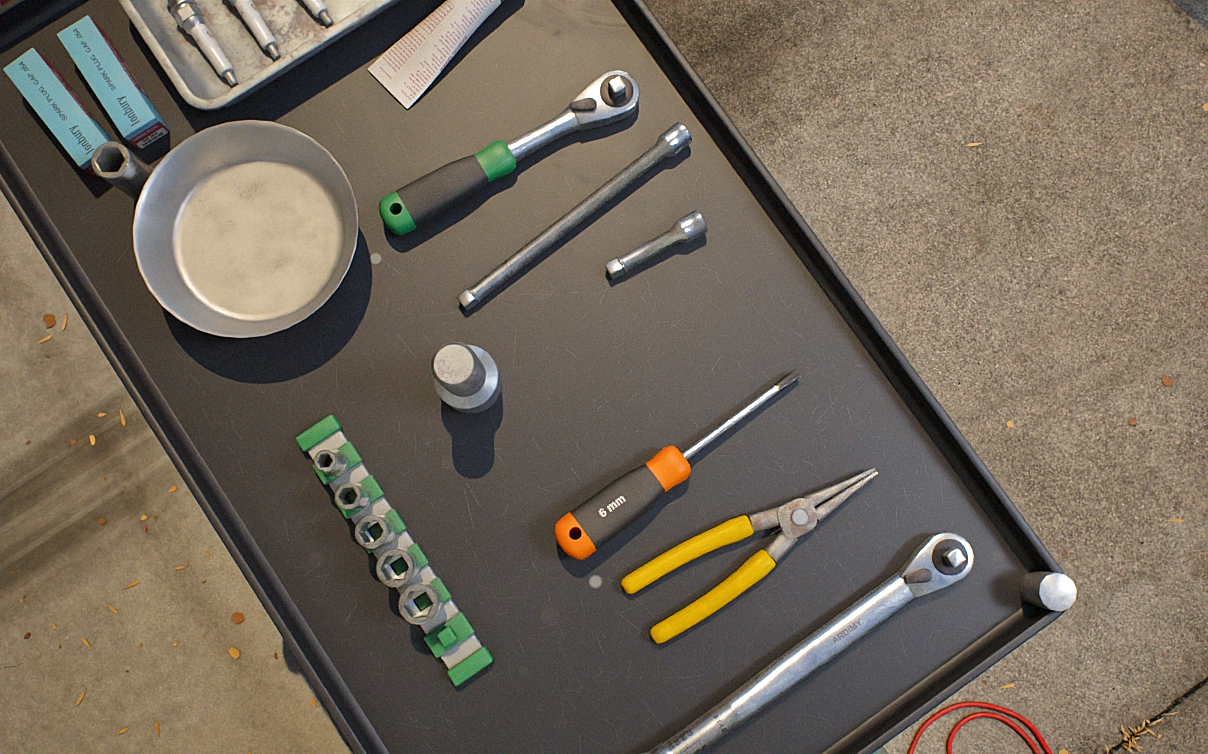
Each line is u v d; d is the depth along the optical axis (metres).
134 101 0.705
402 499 0.694
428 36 0.725
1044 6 1.650
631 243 0.720
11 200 0.699
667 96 0.735
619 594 0.687
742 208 0.724
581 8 0.744
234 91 0.702
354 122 0.731
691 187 0.726
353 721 0.666
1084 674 1.507
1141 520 1.538
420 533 0.691
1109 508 1.540
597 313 0.713
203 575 1.520
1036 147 1.617
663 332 0.711
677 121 0.732
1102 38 1.643
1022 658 1.510
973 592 0.688
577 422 0.702
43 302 1.575
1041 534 1.534
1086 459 1.550
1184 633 1.516
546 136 0.715
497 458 0.699
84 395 1.556
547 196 0.724
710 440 0.688
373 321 0.711
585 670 0.680
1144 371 1.569
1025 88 1.631
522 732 0.674
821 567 0.690
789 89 1.628
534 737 0.674
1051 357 1.571
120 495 1.535
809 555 0.691
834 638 0.668
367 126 0.731
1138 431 1.556
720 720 0.656
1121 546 1.533
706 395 0.705
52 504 1.533
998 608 0.687
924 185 1.608
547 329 0.711
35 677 1.499
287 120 0.731
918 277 1.588
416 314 0.712
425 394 0.704
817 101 1.626
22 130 0.729
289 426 0.701
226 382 0.705
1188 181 1.611
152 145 0.728
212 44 0.722
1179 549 1.532
